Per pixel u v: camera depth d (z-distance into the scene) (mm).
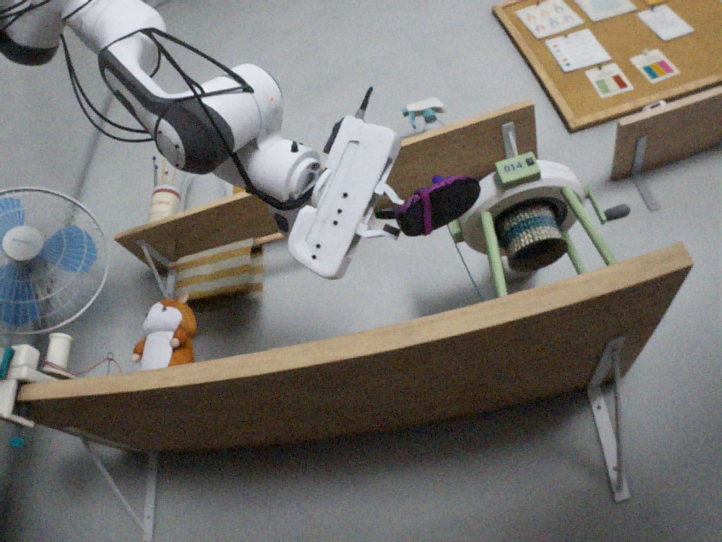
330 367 493
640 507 520
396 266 976
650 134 744
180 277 1045
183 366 556
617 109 911
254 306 1076
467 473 680
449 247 945
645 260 384
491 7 1320
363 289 979
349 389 561
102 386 591
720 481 476
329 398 590
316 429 742
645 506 517
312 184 643
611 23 1057
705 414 544
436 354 476
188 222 1107
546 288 420
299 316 1009
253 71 601
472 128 886
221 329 1078
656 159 796
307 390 558
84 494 954
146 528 836
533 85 1082
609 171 864
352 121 610
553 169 603
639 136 748
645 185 805
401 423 737
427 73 1273
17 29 656
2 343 983
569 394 677
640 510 518
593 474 586
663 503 506
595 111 942
